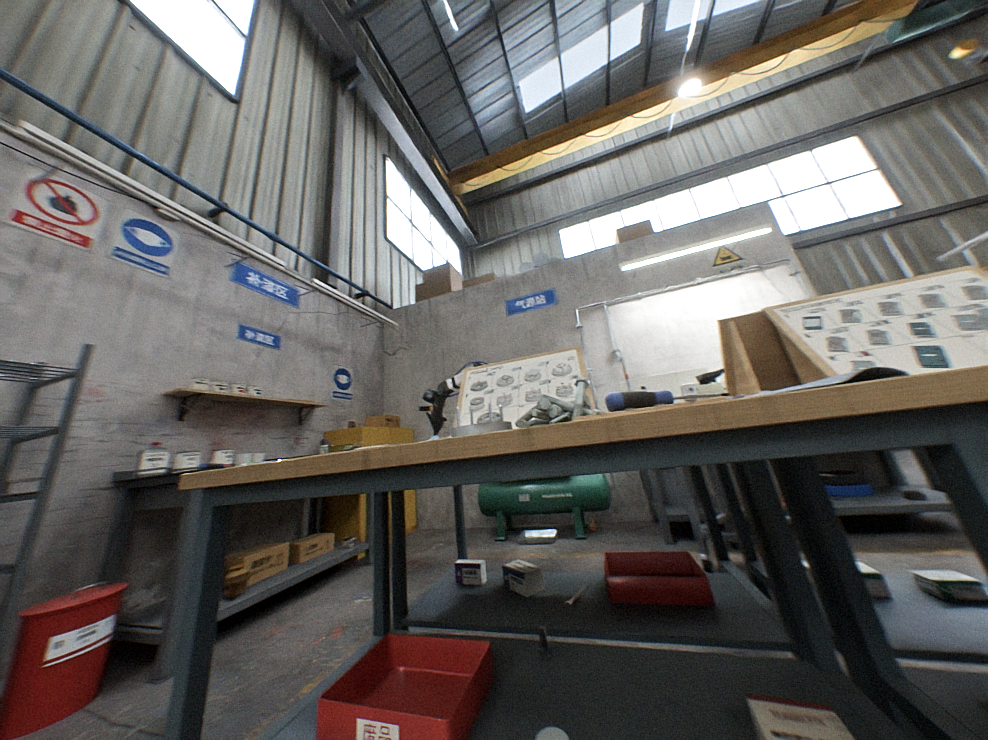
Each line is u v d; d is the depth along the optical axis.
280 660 1.309
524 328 3.563
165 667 1.280
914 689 0.602
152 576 1.739
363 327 3.879
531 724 0.624
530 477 0.450
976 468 0.309
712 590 1.042
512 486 2.732
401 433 3.415
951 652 0.678
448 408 3.633
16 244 1.537
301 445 2.757
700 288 3.036
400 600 1.111
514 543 2.502
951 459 0.324
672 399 0.472
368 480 0.540
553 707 0.658
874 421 0.342
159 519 1.812
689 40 5.427
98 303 1.761
